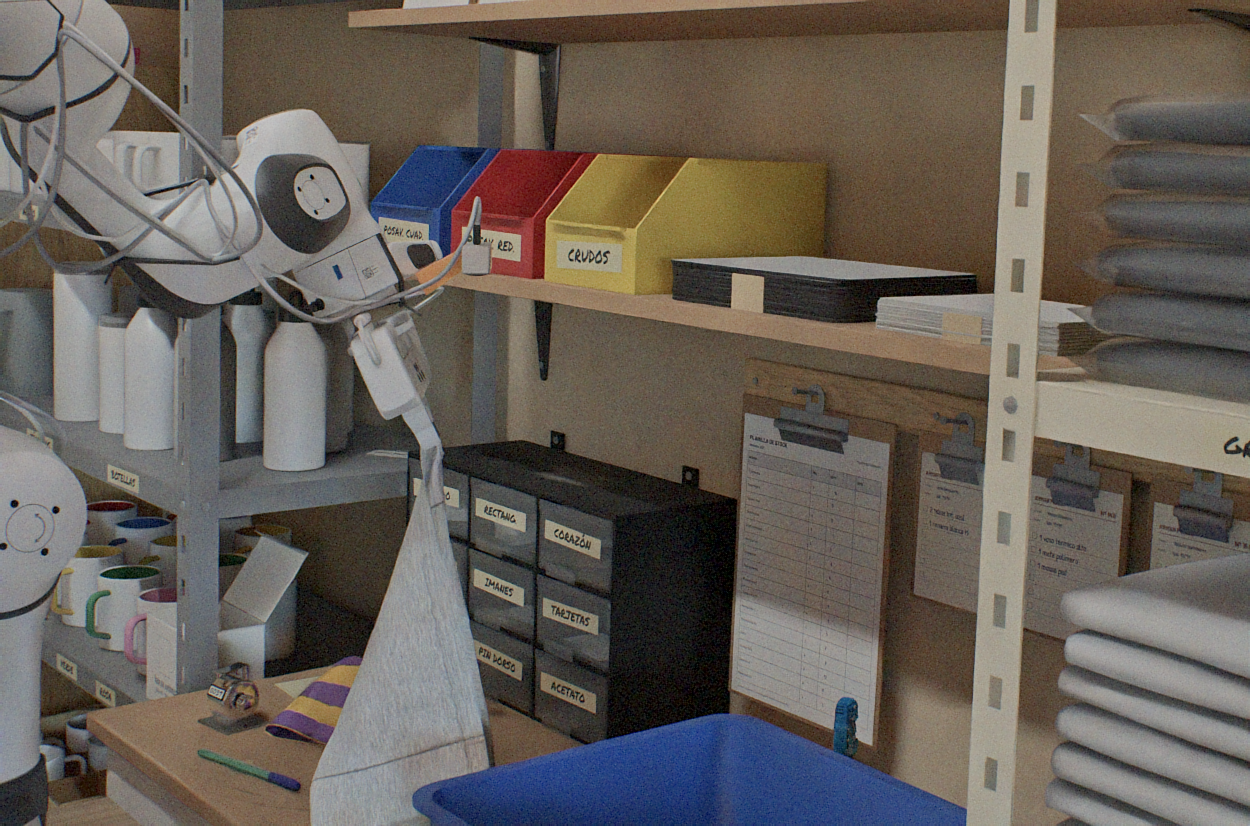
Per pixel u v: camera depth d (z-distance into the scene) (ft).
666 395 6.325
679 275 4.977
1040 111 3.211
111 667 7.101
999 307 3.304
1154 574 3.489
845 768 4.757
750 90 5.913
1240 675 3.009
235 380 6.873
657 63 6.295
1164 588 3.377
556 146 6.797
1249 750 3.003
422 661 5.043
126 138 7.010
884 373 5.474
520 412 7.061
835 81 5.595
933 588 5.223
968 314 4.168
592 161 5.545
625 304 5.074
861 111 5.510
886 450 5.362
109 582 7.283
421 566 5.069
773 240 5.445
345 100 8.084
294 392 6.664
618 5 5.047
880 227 5.464
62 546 3.661
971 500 5.100
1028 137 3.235
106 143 7.307
